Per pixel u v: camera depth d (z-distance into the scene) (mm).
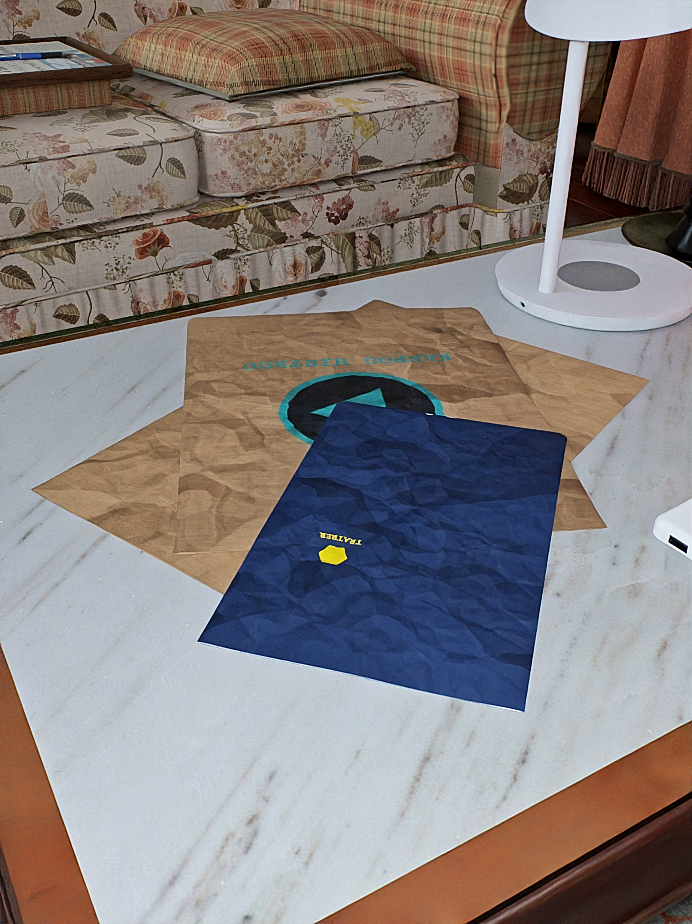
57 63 1455
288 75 1568
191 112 1501
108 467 593
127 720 420
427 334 765
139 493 569
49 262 1360
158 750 406
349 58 1645
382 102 1592
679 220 1012
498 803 386
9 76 1343
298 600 487
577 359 732
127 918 342
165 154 1394
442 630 470
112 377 699
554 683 443
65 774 395
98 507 556
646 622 480
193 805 383
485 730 418
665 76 2265
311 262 1619
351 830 374
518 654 456
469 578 504
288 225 1572
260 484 577
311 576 503
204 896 349
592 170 2688
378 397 674
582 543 535
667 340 767
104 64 1454
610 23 656
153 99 1593
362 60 1662
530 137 1704
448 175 1732
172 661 452
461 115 1743
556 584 504
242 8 1981
